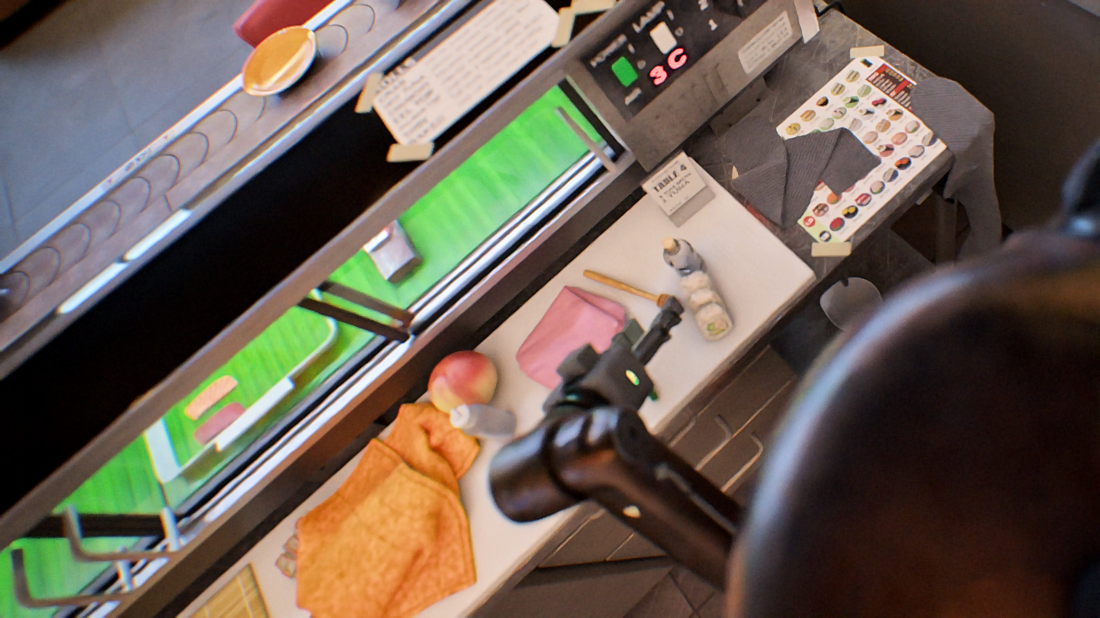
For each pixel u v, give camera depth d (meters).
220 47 3.086
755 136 1.003
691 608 1.618
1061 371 0.340
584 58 0.725
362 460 0.898
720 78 0.905
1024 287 0.368
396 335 0.819
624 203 1.013
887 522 0.331
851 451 0.351
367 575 0.771
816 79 1.025
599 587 1.251
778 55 0.962
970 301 0.371
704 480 0.610
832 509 0.341
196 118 1.194
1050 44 1.061
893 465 0.341
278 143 0.754
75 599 0.689
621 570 1.302
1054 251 0.387
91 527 0.725
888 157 0.937
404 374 0.866
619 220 0.972
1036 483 0.321
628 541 1.277
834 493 0.344
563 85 0.747
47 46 3.460
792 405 0.395
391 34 1.163
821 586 0.327
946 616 0.308
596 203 0.905
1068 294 0.359
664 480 0.566
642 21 0.746
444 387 0.843
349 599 0.767
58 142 3.073
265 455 0.819
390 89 0.747
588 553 1.165
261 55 1.194
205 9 3.251
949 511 0.326
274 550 0.880
